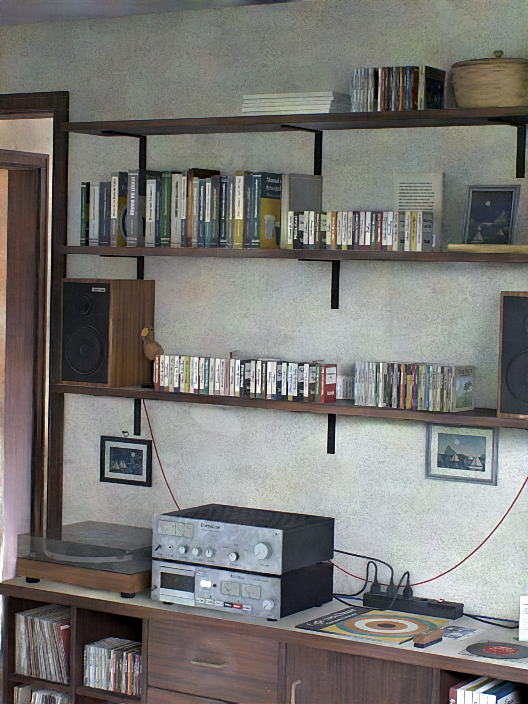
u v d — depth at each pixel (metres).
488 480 4.461
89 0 4.820
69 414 5.265
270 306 4.837
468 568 4.515
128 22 5.086
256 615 4.375
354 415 4.398
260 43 4.826
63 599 4.682
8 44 5.353
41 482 6.858
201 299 4.971
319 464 4.763
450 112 4.237
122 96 5.108
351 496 4.709
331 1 4.692
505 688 4.096
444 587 4.557
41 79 5.283
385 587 4.658
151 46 5.041
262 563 4.359
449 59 4.496
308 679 4.270
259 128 4.691
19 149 6.658
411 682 4.105
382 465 4.651
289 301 4.801
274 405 4.535
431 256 4.280
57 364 5.270
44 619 4.793
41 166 6.758
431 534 4.573
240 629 4.355
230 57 4.885
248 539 4.381
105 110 5.146
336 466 4.733
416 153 4.560
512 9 4.391
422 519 4.587
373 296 4.649
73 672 4.698
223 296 4.927
